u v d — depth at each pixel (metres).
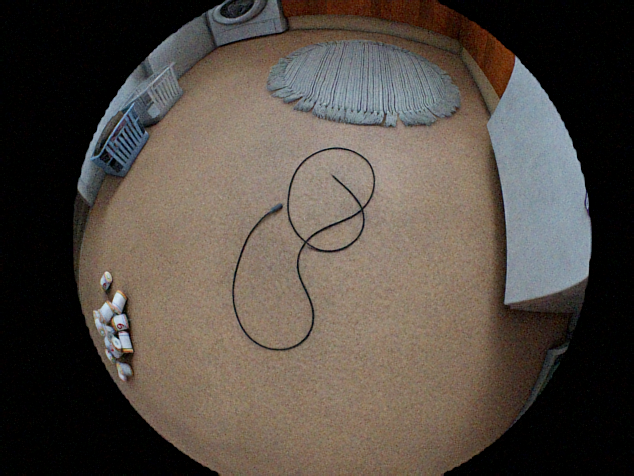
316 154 0.564
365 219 0.499
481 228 0.480
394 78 0.684
